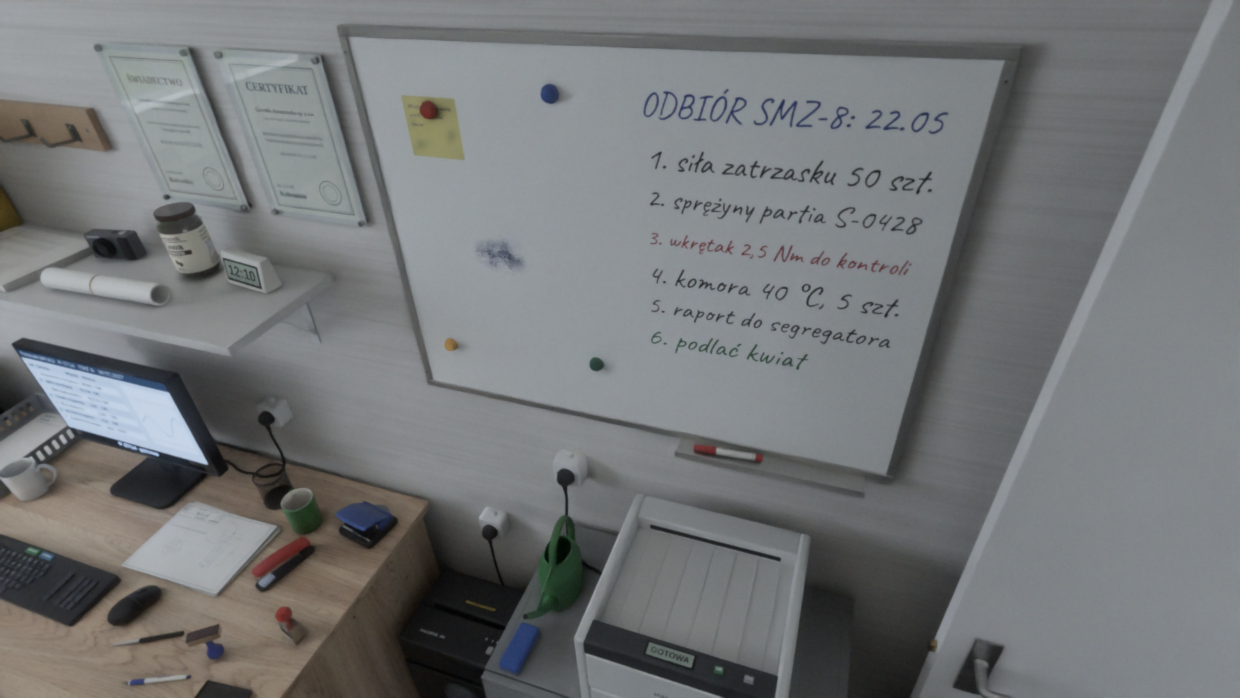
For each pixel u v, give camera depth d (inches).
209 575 64.78
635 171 42.64
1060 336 39.97
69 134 58.32
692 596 50.34
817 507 54.43
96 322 53.12
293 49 46.67
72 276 55.44
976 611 41.70
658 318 48.53
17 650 59.56
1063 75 32.77
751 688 43.12
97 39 52.14
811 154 38.39
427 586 75.52
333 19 44.33
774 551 51.84
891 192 38.09
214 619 61.23
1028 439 34.30
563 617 57.40
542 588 56.96
